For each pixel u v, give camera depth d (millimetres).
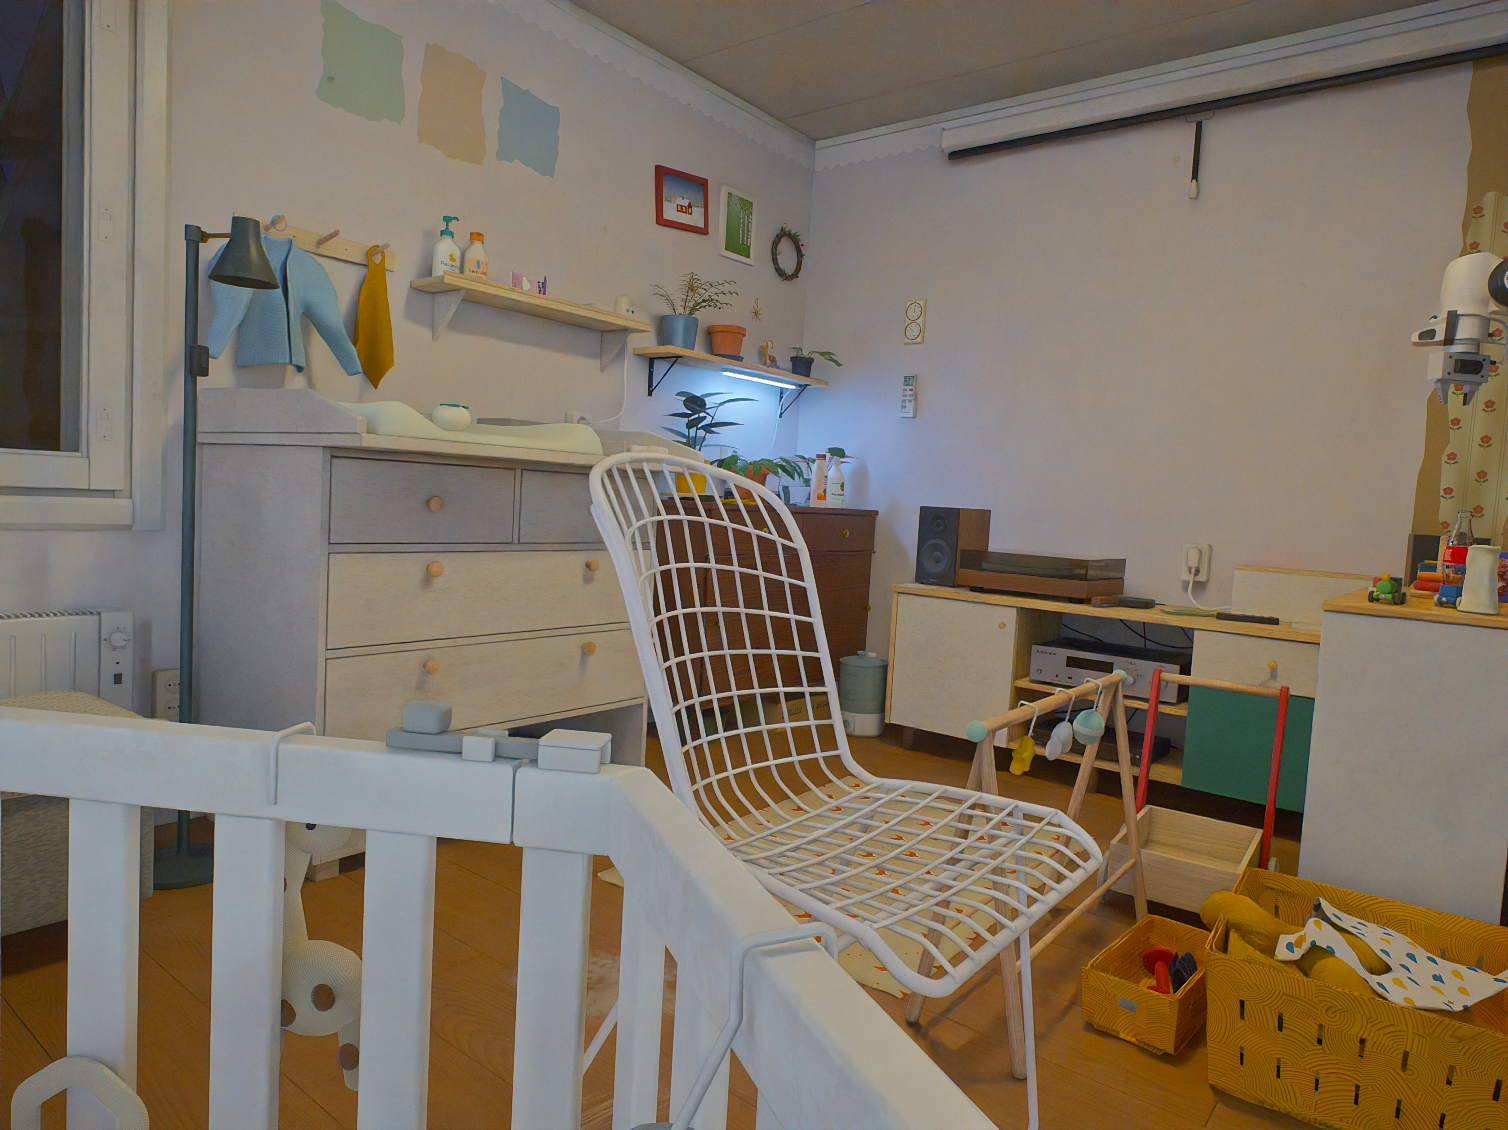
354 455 1891
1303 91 2753
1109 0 2698
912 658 3161
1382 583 1692
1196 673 2615
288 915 488
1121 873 1815
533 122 2819
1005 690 2960
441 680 2089
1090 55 3026
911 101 3448
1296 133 2825
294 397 1881
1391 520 2698
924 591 3120
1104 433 3191
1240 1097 1377
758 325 3712
